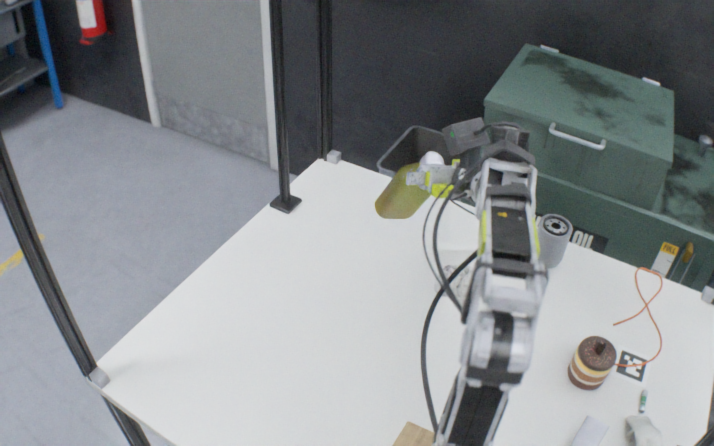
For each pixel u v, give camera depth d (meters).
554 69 1.597
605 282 1.219
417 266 1.283
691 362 1.013
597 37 1.666
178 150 3.012
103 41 3.074
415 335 1.129
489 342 0.595
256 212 2.600
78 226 2.530
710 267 1.275
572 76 1.563
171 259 2.363
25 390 1.807
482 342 0.596
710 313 1.114
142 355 1.088
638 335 1.088
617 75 1.590
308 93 2.487
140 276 2.282
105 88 3.312
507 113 1.426
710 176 1.449
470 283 0.640
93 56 3.206
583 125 1.340
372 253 1.319
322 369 1.068
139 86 3.113
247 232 1.380
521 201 0.758
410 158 2.246
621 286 1.206
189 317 1.170
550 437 0.921
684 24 1.459
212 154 2.974
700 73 1.508
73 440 1.666
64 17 3.162
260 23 2.411
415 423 0.967
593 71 1.602
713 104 1.531
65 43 3.301
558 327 1.125
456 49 1.992
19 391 1.801
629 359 1.041
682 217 1.303
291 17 2.305
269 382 1.045
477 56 1.961
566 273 1.249
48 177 2.845
